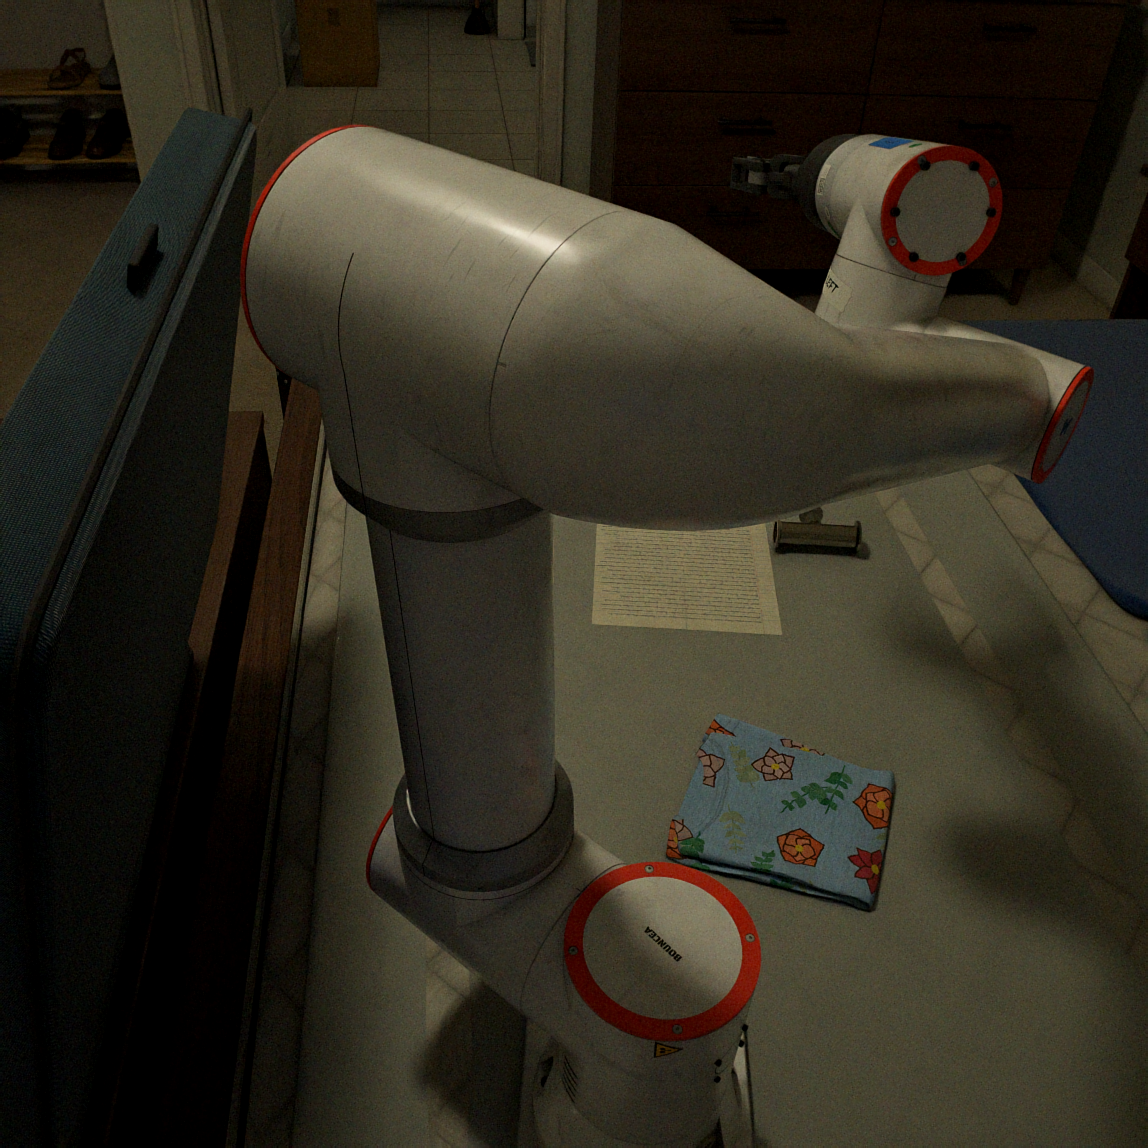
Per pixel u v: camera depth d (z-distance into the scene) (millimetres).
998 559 1298
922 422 447
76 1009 567
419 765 597
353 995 833
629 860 942
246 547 1452
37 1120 572
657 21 2478
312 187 413
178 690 1121
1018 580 1268
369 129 440
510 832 628
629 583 1233
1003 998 851
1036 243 2948
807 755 1023
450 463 432
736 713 1084
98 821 554
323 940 869
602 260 354
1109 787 1025
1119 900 926
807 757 1022
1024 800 1009
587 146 3108
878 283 693
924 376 453
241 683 1204
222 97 3027
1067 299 3165
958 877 940
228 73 2988
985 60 2613
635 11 2459
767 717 1081
